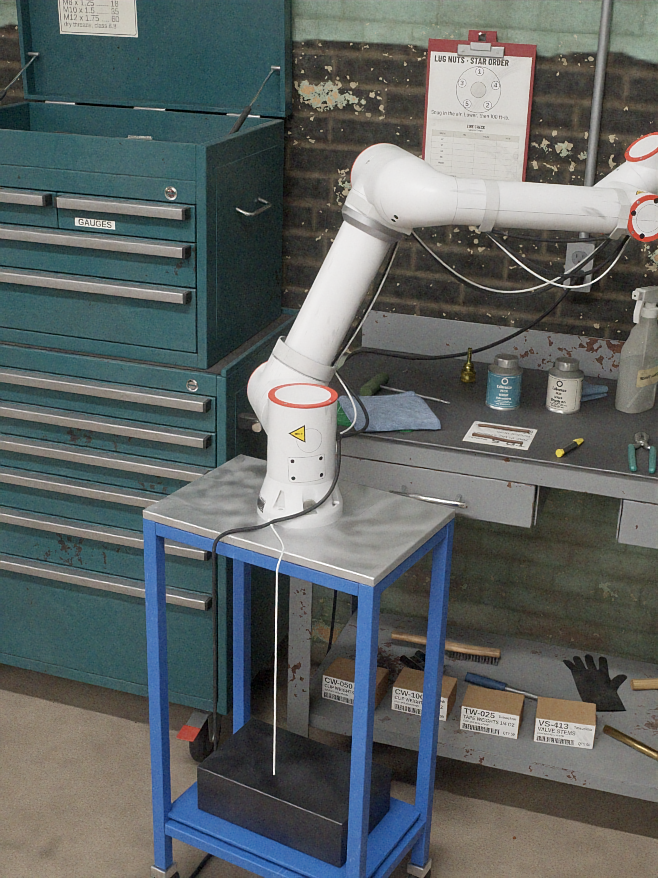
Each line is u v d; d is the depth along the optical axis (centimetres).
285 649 330.2
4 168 250.9
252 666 291.2
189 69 279.5
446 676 274.4
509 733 263.2
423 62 265.3
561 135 261.6
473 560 303.3
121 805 272.9
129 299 252.2
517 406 255.0
